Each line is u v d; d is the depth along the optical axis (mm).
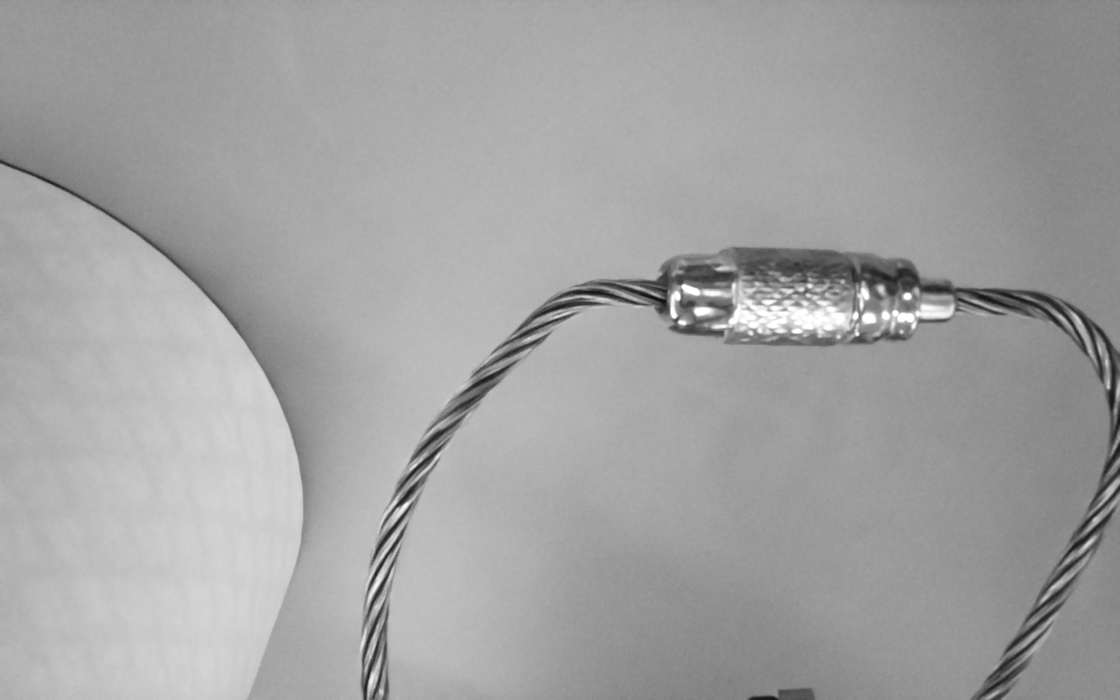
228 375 378
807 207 346
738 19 331
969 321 351
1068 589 170
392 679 424
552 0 336
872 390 362
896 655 392
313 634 422
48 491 336
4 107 370
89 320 360
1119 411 166
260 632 383
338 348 382
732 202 348
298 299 378
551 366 374
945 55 326
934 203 340
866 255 159
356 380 385
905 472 369
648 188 350
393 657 420
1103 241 338
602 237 357
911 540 377
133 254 374
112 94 363
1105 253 339
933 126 333
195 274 380
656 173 348
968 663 389
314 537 408
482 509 395
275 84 355
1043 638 171
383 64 349
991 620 383
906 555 379
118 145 369
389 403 386
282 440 390
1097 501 168
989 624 383
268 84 355
